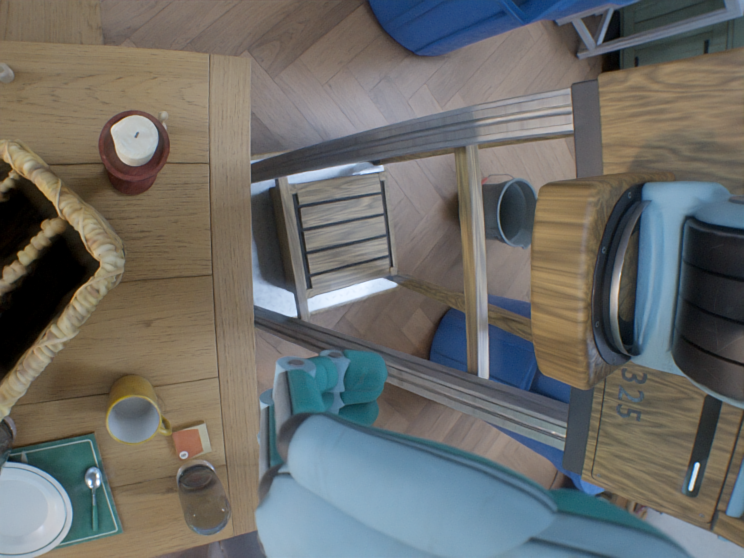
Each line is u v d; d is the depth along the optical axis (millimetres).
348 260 1263
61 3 687
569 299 270
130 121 327
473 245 616
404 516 79
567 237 262
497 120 475
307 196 1161
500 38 1794
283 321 1109
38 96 495
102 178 561
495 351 1591
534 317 303
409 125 577
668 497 370
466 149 575
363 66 1504
